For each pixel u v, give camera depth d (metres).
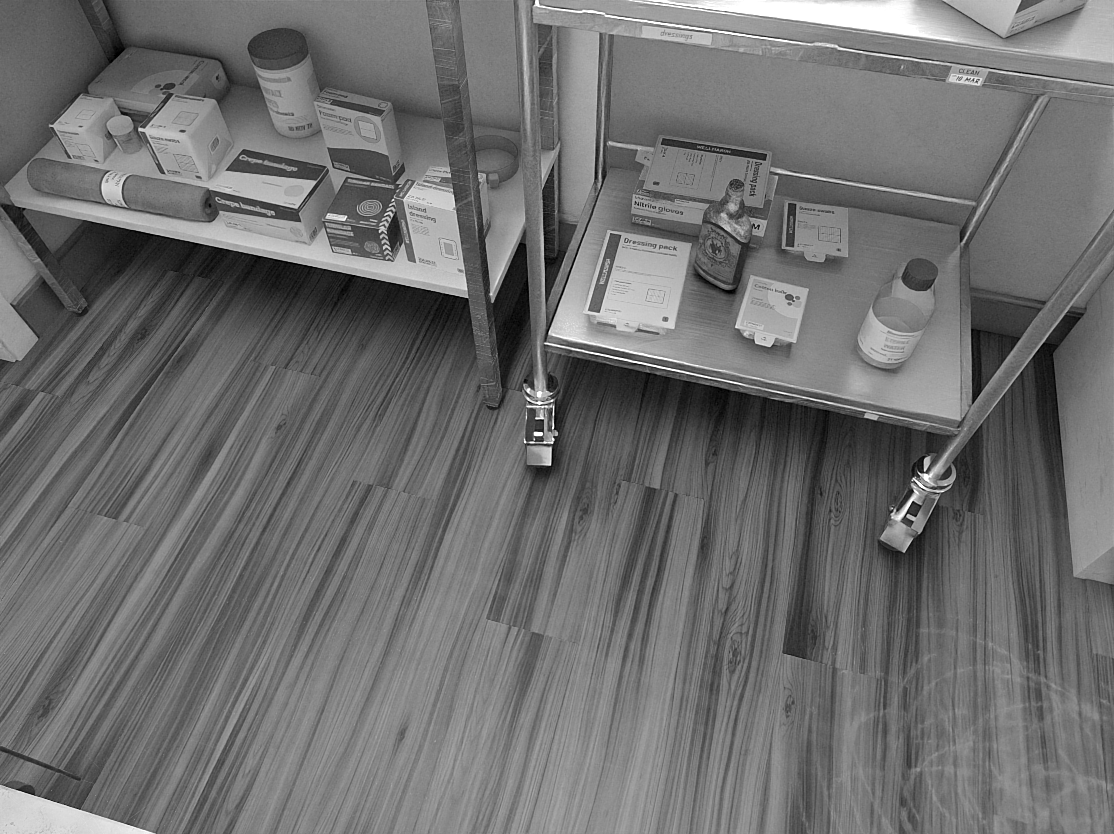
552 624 1.331
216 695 1.270
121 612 1.350
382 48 1.541
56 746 1.229
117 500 1.472
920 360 1.261
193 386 1.619
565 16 0.854
